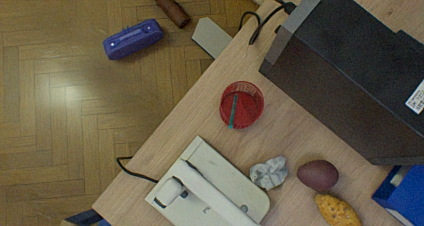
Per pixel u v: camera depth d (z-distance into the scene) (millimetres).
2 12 1661
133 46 1564
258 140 845
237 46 872
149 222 821
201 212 795
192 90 859
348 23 578
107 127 1598
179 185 443
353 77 567
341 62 570
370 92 565
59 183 1568
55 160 1580
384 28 577
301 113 853
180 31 1653
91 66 1632
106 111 1607
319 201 796
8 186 1566
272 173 814
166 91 1619
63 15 1660
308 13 580
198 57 1638
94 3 1668
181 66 1633
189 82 1624
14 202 1558
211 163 808
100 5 1667
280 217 824
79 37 1648
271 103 855
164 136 845
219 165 808
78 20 1658
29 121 1601
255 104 852
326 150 842
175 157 839
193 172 447
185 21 1642
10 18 1658
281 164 823
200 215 794
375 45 574
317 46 573
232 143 844
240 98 854
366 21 579
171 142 843
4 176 1571
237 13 1664
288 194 830
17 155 1582
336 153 842
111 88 1620
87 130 1597
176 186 441
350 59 571
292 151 842
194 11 1665
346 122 727
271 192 830
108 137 1593
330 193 830
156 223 821
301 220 823
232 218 440
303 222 822
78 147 1587
